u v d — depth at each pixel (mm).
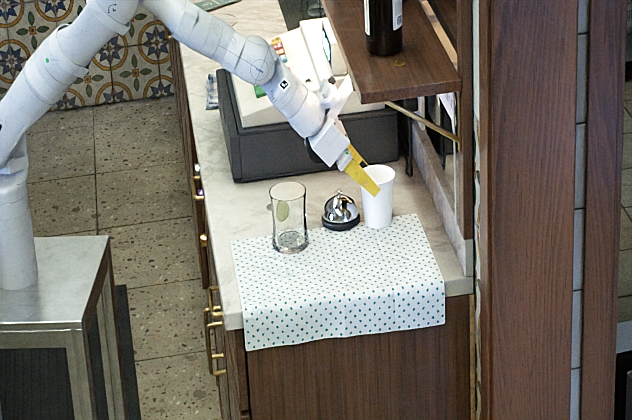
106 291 3424
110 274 3416
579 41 2769
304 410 3083
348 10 3194
